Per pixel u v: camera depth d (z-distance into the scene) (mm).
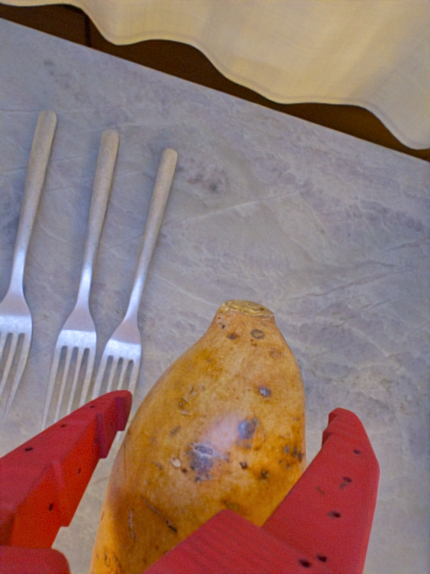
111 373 219
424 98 297
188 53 411
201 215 265
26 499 67
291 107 455
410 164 330
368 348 271
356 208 302
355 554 57
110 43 417
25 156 244
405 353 278
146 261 234
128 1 256
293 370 99
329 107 445
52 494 76
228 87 444
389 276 293
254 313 105
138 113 274
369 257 293
